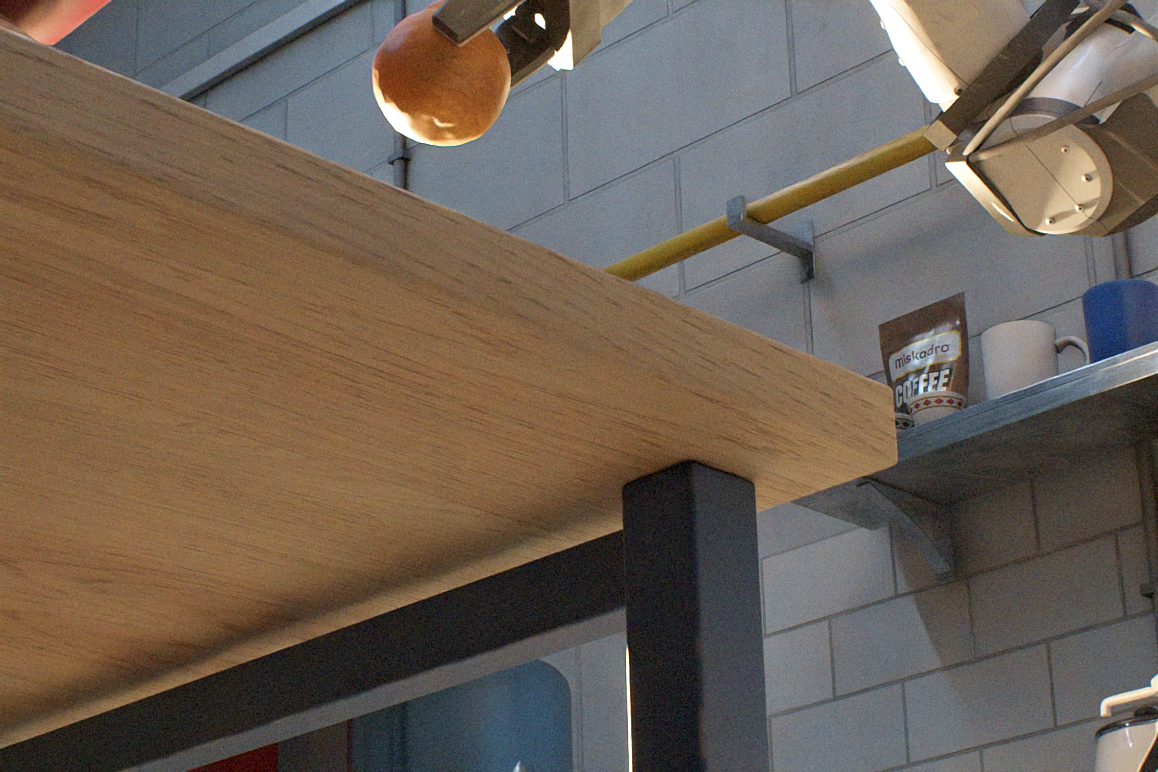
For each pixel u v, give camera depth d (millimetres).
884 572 3130
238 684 1259
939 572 3035
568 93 3773
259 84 4336
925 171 3252
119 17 4706
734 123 3514
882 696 3083
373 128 4082
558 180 3739
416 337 959
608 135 3688
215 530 1139
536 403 1018
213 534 1144
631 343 989
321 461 1068
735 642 1059
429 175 3952
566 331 965
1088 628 2905
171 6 4592
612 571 1100
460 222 942
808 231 3362
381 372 987
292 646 1238
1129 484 2916
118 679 1335
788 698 3184
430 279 922
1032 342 2836
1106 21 1539
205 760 1290
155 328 946
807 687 3167
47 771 1353
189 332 950
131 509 1114
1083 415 2811
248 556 1171
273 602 1230
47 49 830
